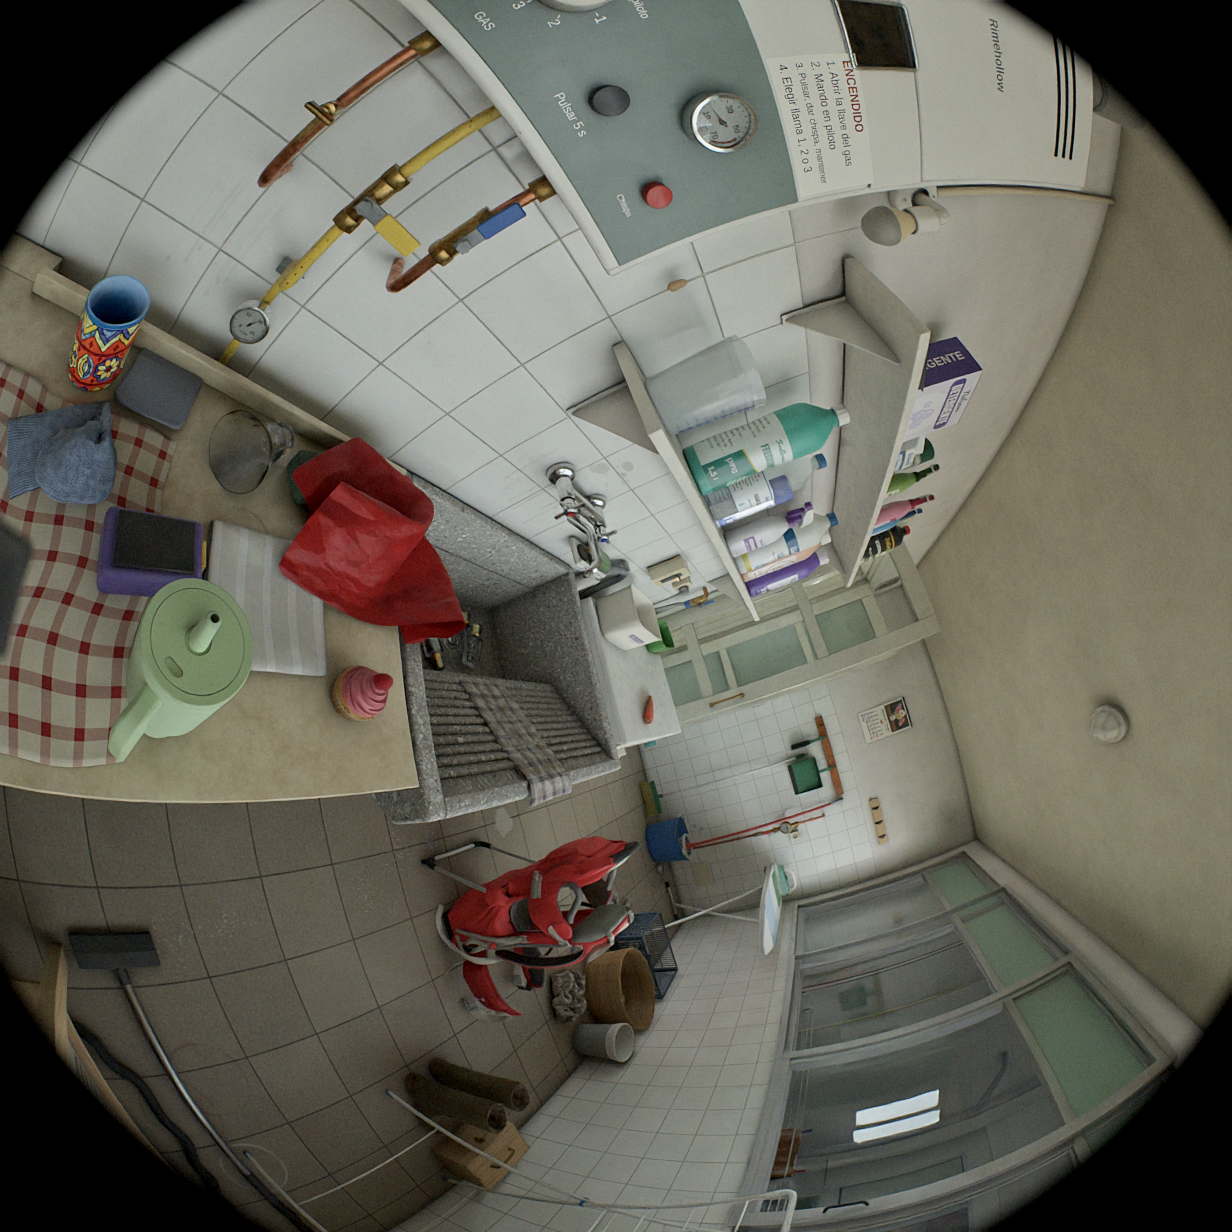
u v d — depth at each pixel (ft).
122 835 1.390
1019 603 4.421
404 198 0.931
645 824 10.035
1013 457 3.528
